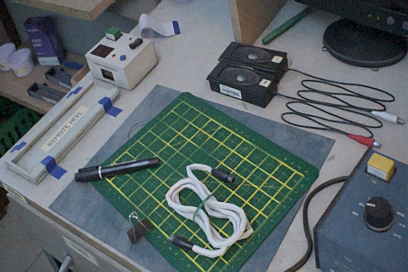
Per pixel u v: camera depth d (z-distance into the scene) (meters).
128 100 0.876
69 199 0.735
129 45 0.895
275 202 0.635
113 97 0.874
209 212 0.638
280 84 0.804
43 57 1.664
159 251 0.626
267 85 0.764
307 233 0.589
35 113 2.048
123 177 0.736
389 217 0.495
